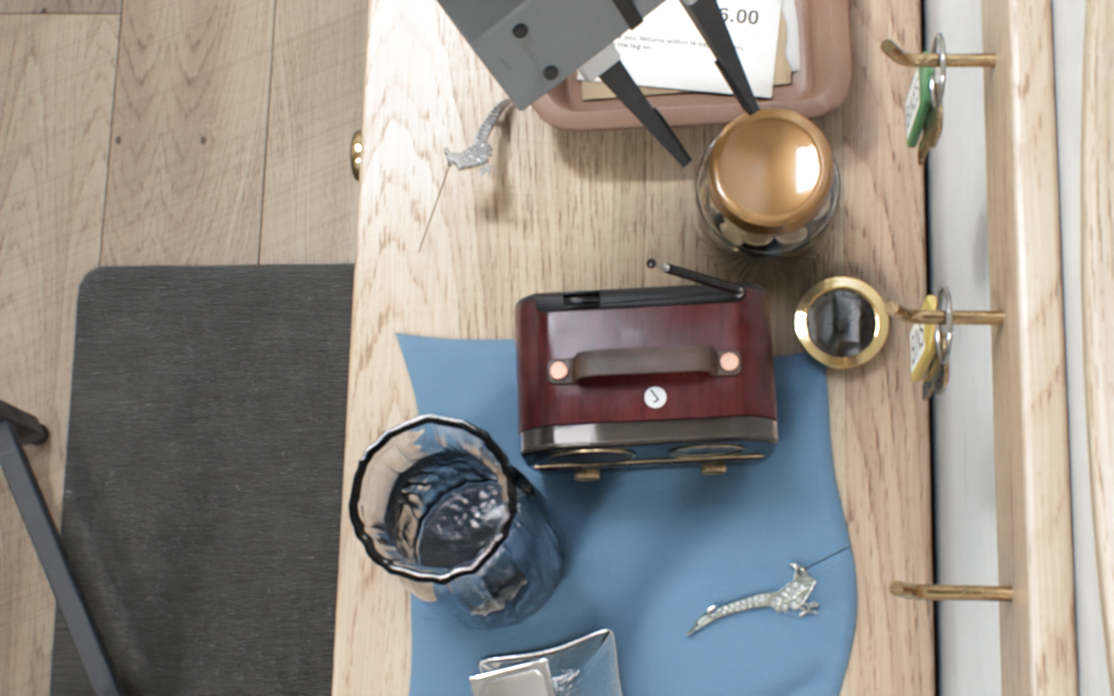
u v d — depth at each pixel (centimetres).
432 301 89.6
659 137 74.6
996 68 63.1
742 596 85.1
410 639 85.8
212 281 186.7
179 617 178.7
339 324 184.5
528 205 90.3
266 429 182.6
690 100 90.6
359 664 85.7
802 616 84.6
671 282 88.9
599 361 77.8
